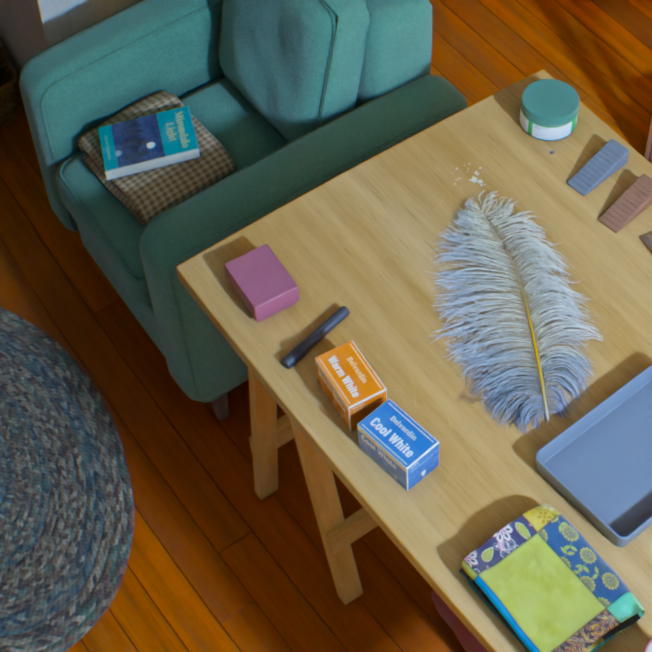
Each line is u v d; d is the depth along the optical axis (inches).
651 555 74.69
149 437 107.25
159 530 102.69
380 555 104.36
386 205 86.28
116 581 99.45
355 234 84.63
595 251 86.28
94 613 97.62
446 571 72.50
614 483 76.78
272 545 103.49
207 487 105.49
